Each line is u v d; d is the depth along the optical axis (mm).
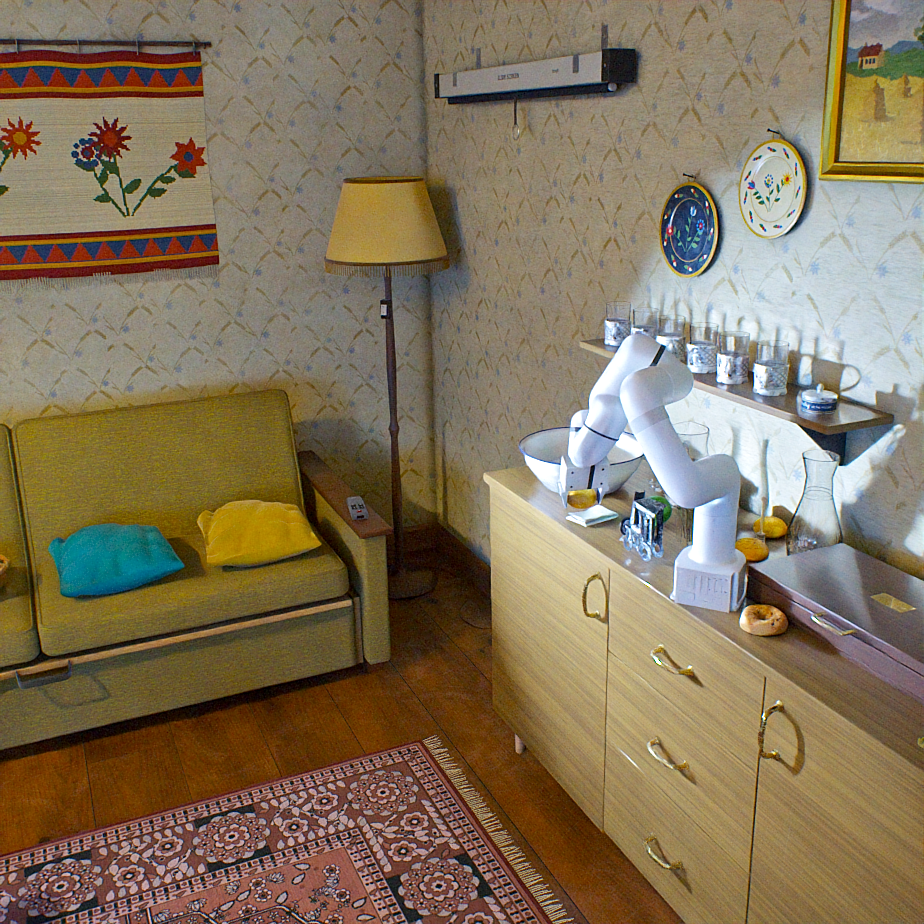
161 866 2495
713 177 2364
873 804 1536
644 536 2115
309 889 2408
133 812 2705
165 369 3726
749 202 2238
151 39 3416
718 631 1825
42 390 3568
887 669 1638
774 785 1752
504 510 2631
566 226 3015
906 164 1835
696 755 1963
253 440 3486
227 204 3662
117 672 2965
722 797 1902
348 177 3818
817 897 1688
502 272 3452
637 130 2615
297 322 3885
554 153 3020
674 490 1826
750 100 2213
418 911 2333
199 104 3529
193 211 3615
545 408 3301
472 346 3769
